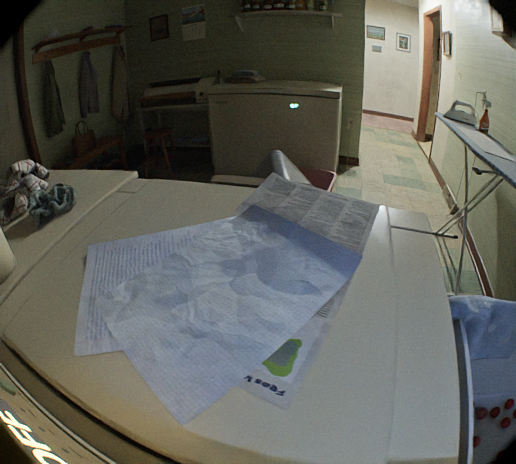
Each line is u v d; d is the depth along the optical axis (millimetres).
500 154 1038
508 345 398
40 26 1498
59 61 1955
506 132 1256
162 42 2725
